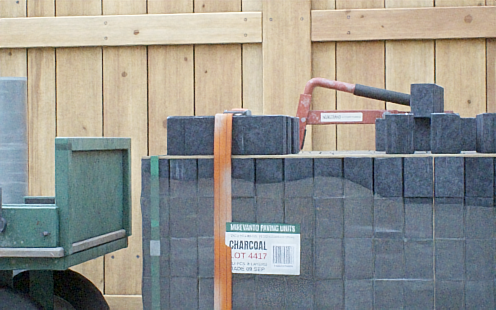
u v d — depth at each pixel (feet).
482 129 7.841
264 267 7.847
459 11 11.138
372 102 11.325
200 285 7.949
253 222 7.898
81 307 9.749
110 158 9.563
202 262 7.942
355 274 7.783
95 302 9.744
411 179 7.726
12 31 11.829
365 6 11.330
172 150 8.027
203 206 7.948
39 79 11.846
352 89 10.538
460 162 7.677
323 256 7.817
